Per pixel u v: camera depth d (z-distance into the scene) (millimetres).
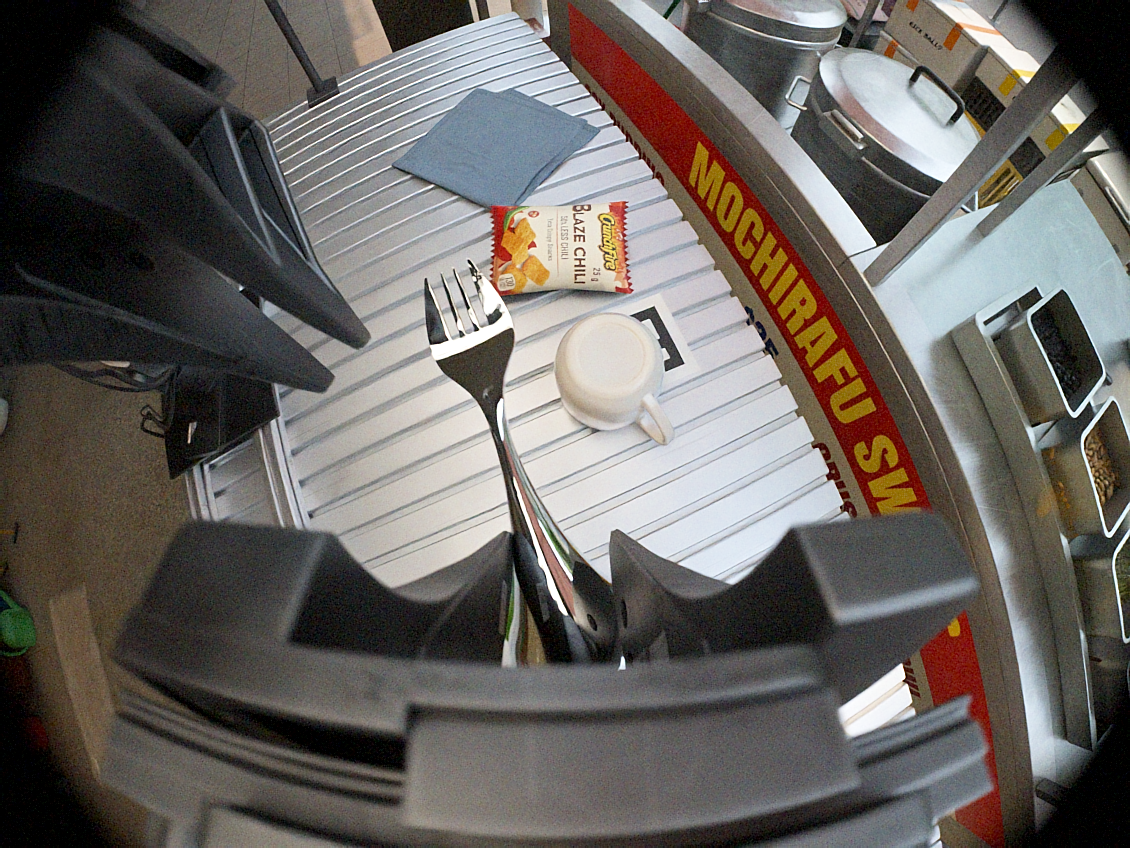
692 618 65
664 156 653
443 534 456
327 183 565
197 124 72
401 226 539
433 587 81
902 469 436
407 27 1287
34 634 1154
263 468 439
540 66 595
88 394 1407
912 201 520
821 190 413
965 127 467
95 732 1058
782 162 423
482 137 550
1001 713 312
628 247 502
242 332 102
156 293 79
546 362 477
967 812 367
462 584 85
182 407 457
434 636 62
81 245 62
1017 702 286
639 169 528
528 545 141
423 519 449
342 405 481
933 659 448
